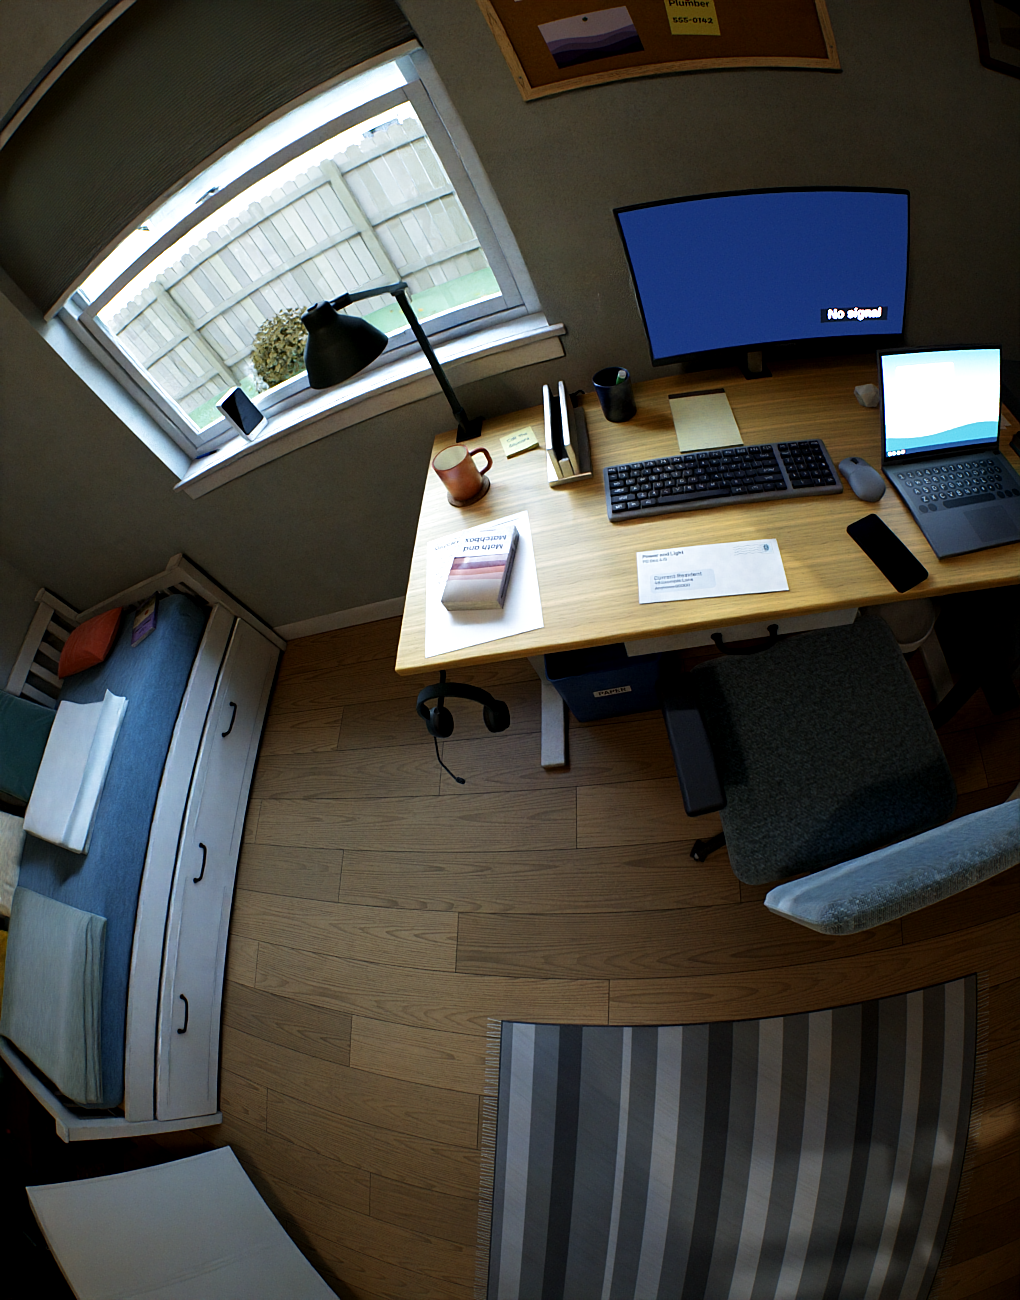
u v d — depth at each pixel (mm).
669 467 885
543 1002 1210
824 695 864
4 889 1325
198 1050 1313
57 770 1523
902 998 851
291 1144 1178
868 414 801
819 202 497
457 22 407
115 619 1758
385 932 1459
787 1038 933
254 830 1823
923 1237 433
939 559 625
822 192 479
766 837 804
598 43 429
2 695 1560
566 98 545
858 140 471
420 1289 805
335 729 1897
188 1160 990
